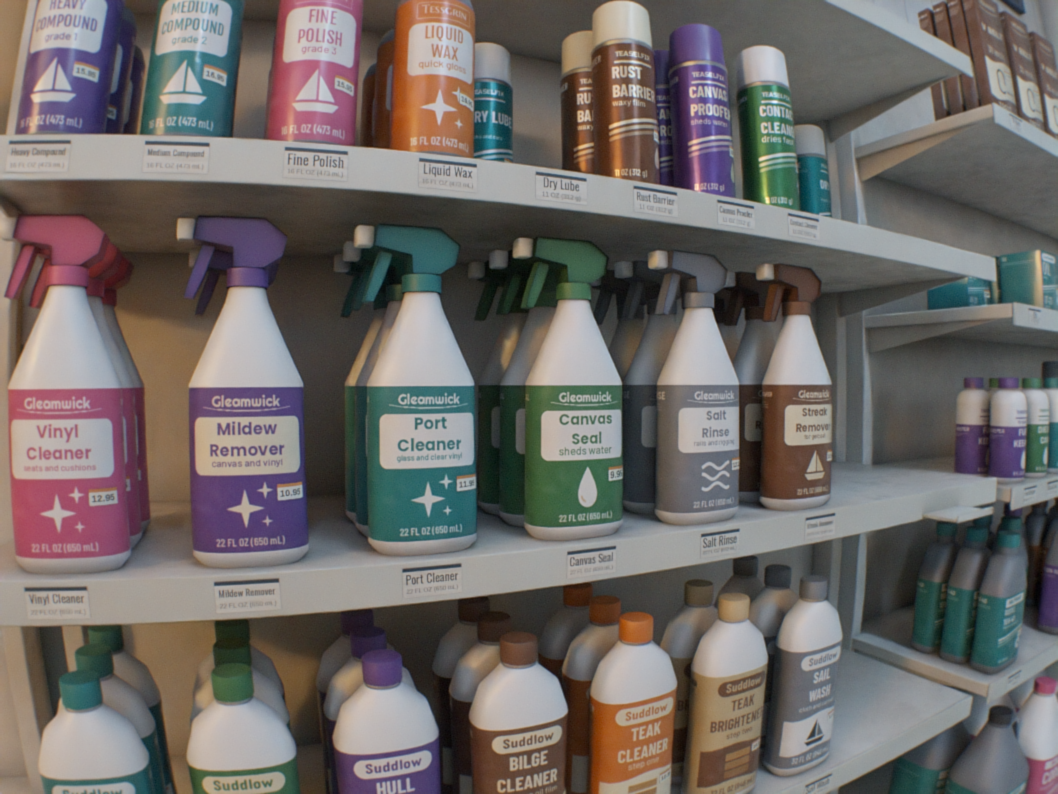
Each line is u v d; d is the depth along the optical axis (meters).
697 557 0.623
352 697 0.540
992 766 0.896
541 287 0.600
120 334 0.570
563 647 0.732
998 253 1.437
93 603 0.421
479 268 0.707
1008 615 0.907
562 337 0.595
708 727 0.667
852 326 1.169
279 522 0.492
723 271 0.674
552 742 0.584
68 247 0.441
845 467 1.043
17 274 0.428
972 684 0.904
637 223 0.662
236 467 0.478
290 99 0.493
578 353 0.593
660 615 1.031
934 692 0.885
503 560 0.545
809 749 0.721
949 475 0.904
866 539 1.158
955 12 0.924
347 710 0.529
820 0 0.722
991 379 1.031
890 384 1.247
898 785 1.044
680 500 0.641
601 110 0.624
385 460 0.529
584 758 0.673
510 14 0.806
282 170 0.472
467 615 0.696
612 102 0.615
